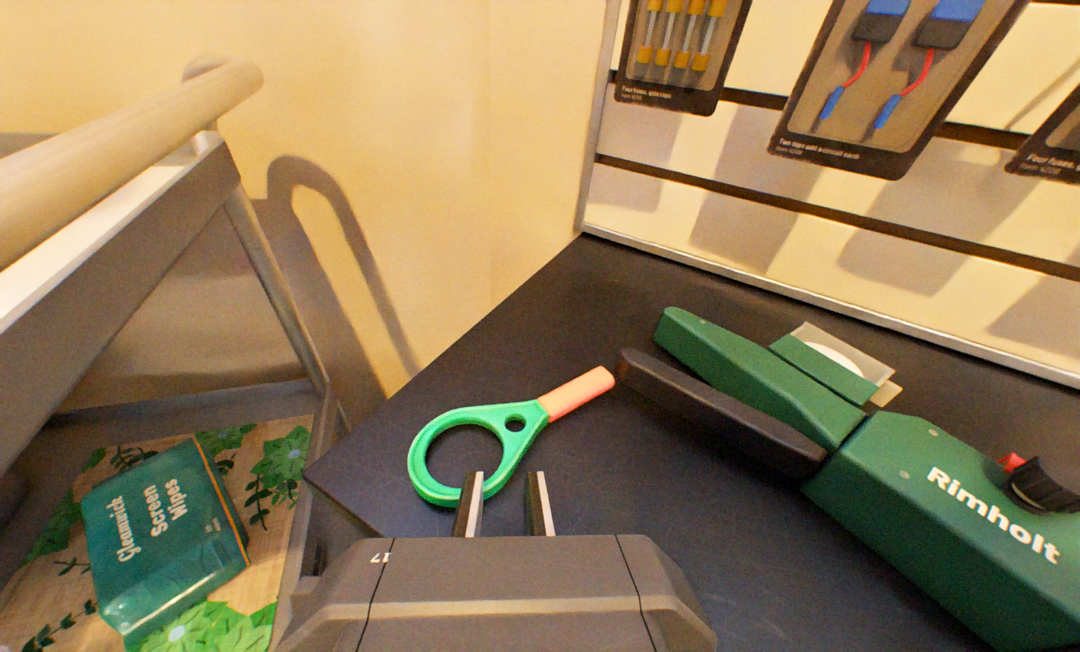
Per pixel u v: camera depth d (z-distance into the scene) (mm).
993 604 171
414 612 93
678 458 243
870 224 340
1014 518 180
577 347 315
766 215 365
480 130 481
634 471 233
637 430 256
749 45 305
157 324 534
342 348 649
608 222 452
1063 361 316
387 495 210
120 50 353
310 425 547
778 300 395
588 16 364
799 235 361
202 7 349
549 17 381
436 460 228
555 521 207
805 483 227
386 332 652
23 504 440
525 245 559
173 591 363
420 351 702
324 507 796
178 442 511
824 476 214
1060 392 320
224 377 623
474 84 446
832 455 212
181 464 436
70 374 178
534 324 334
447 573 103
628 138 389
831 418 226
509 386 277
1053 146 209
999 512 182
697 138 359
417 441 224
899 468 196
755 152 342
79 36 341
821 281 373
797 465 218
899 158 239
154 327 536
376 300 605
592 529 205
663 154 381
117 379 574
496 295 652
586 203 451
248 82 279
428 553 109
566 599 97
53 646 350
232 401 567
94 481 464
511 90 441
